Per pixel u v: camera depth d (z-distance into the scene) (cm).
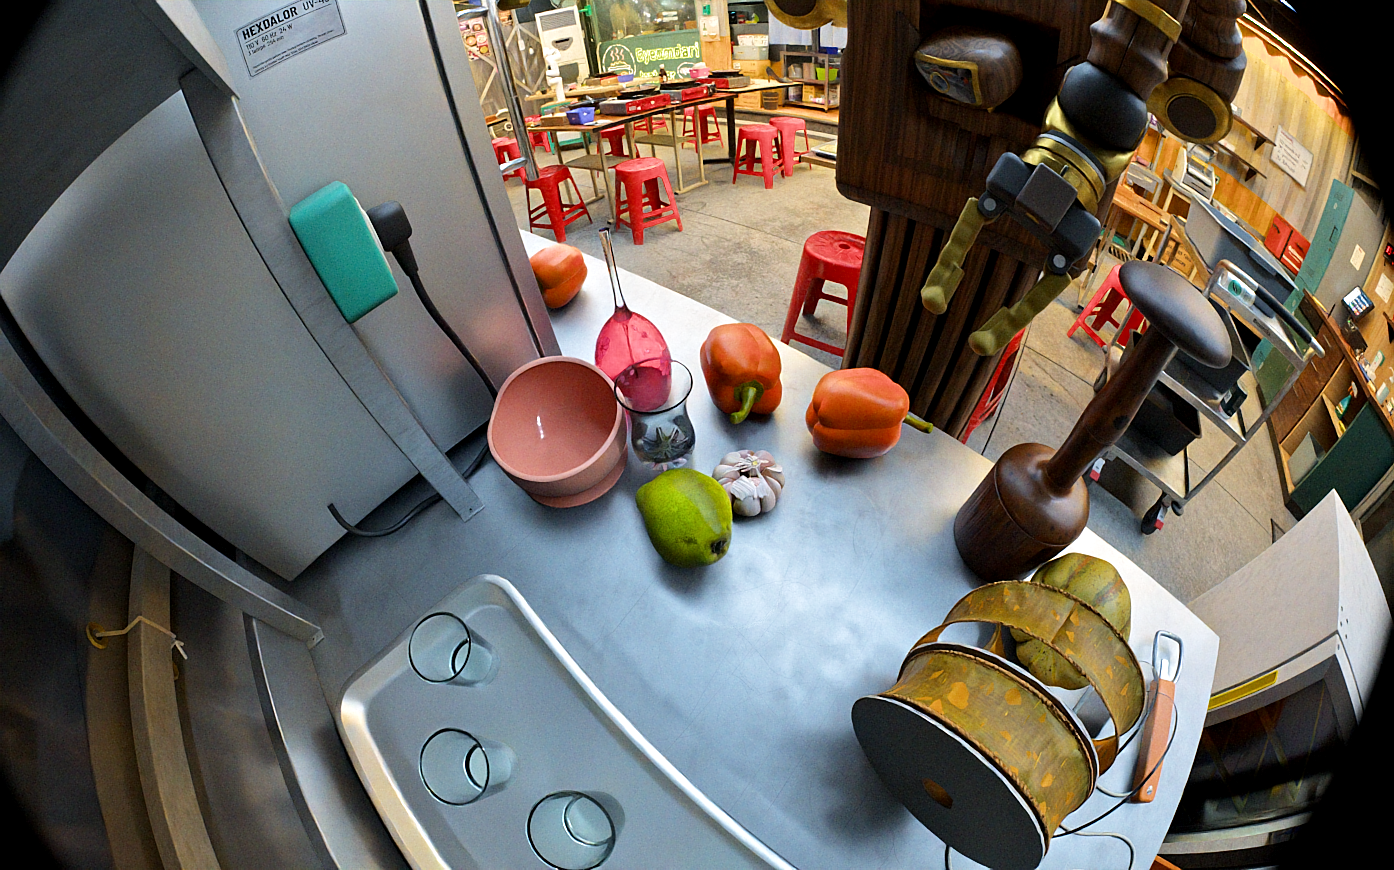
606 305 55.7
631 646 28.0
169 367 16.6
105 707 7.3
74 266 7.9
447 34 19.7
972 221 23.9
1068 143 16.0
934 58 26.1
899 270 50.2
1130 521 97.0
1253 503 75.3
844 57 33.9
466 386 37.7
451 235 29.3
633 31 547.4
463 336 34.9
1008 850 9.0
